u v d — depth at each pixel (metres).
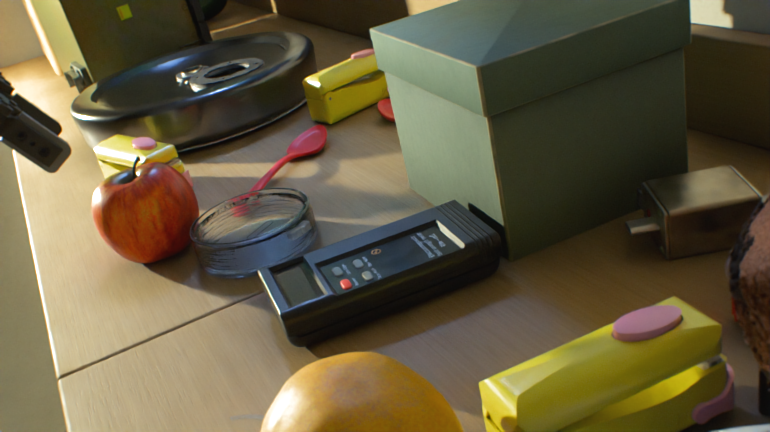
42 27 1.251
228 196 0.659
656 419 0.308
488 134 0.430
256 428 0.384
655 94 0.460
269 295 0.446
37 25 1.251
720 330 0.306
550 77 0.426
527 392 0.292
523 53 0.414
